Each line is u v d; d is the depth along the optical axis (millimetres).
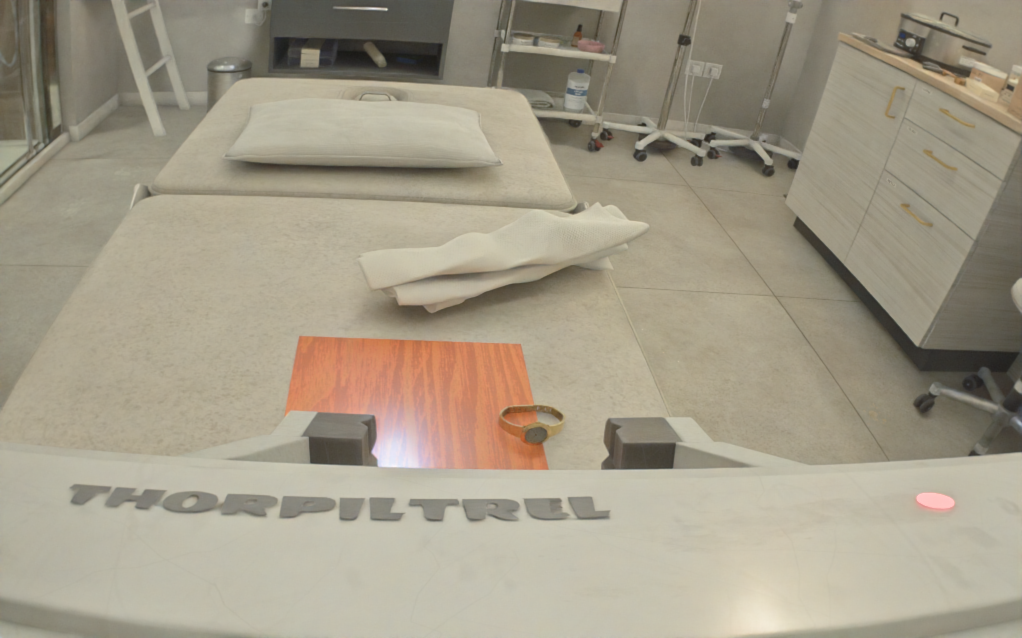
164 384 705
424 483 76
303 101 1288
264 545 60
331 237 1006
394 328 844
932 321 1908
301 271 921
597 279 1016
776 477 80
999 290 1862
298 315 840
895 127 2056
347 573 57
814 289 2386
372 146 1179
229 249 945
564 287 976
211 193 1135
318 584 55
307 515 67
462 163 1219
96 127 2873
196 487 71
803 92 3437
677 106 3526
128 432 640
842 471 81
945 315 1898
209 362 746
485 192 1221
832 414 1812
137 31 2906
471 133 1253
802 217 2623
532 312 911
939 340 1961
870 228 2208
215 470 76
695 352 1969
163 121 2987
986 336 1979
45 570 51
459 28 3149
